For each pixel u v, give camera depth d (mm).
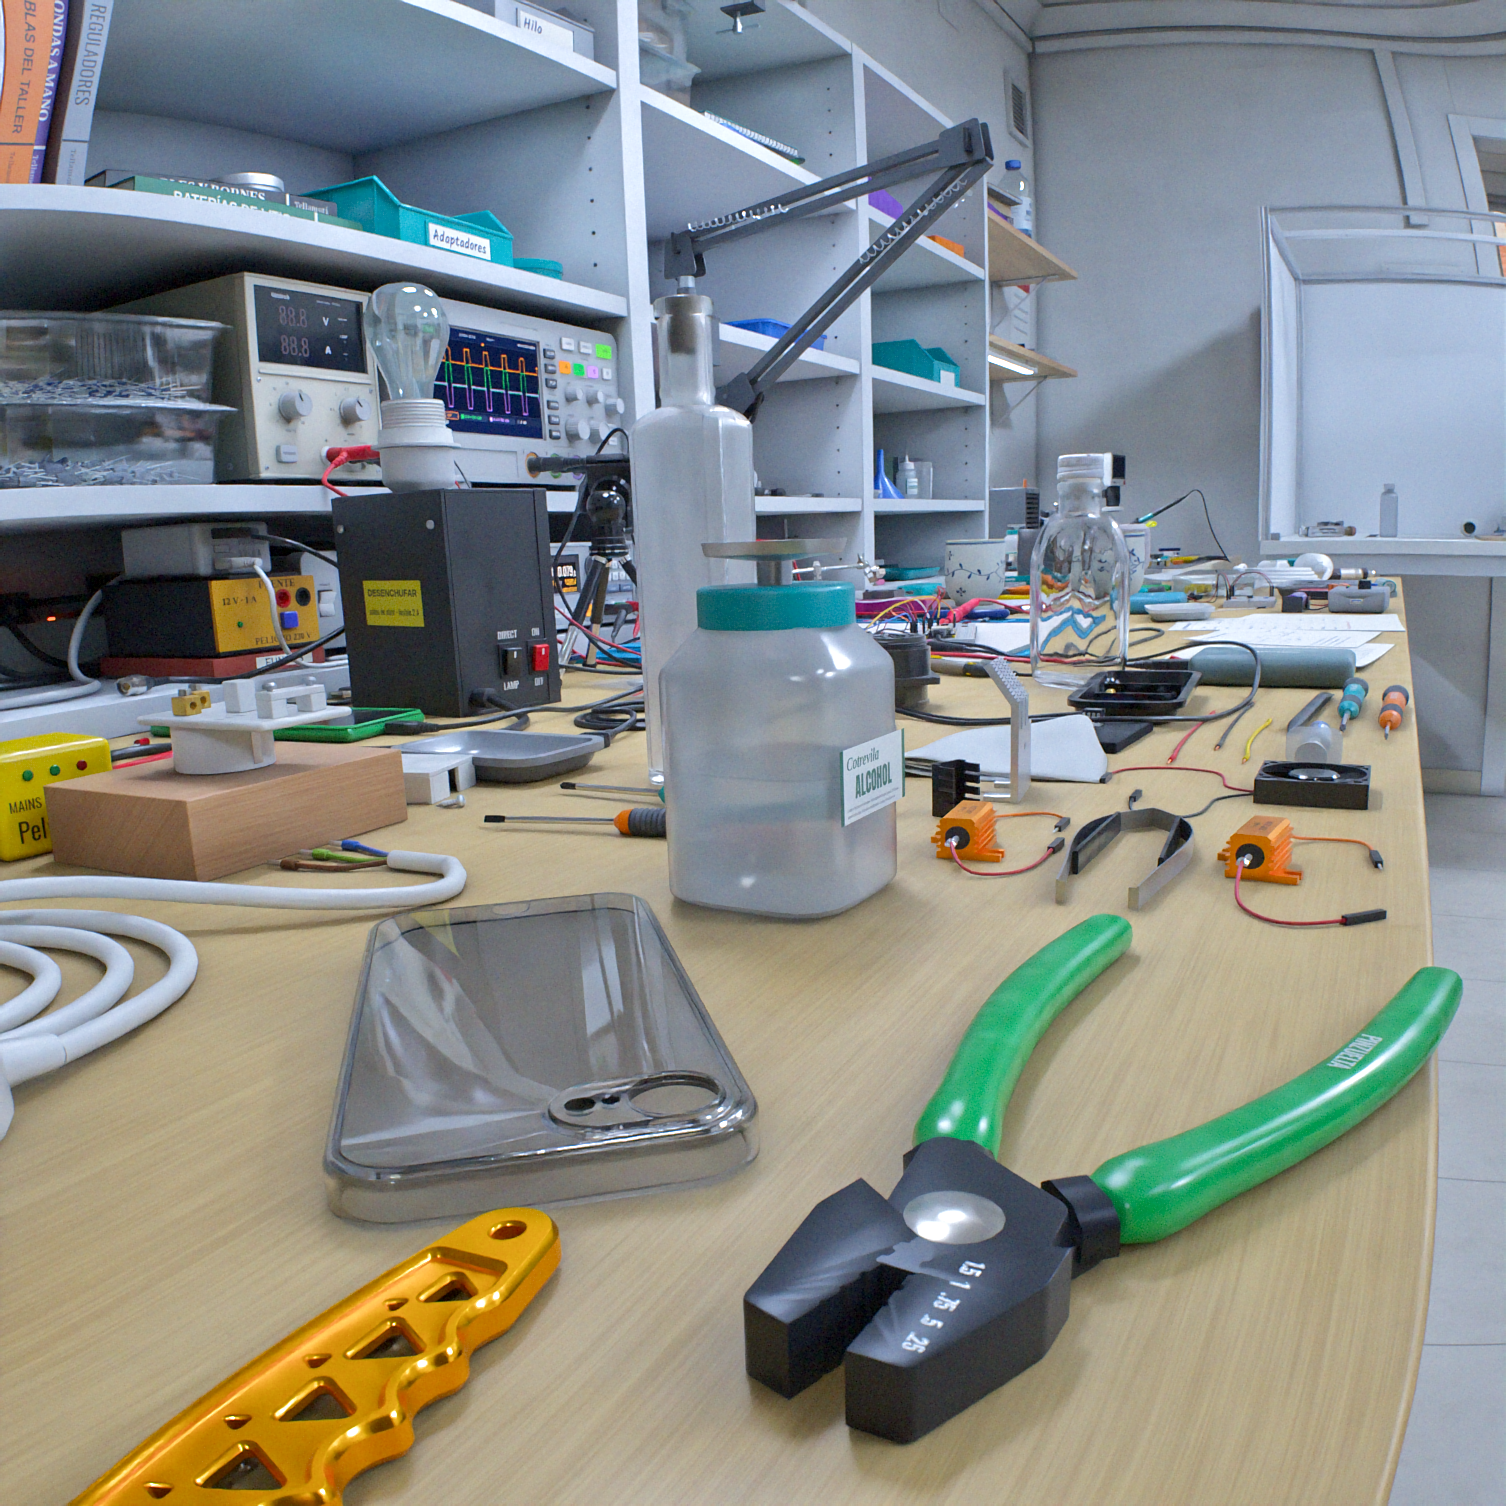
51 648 1000
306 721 438
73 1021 280
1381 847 400
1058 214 3824
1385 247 3403
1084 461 777
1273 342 2667
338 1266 187
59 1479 128
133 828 418
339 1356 157
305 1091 250
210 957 335
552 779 567
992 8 3351
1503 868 2840
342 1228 198
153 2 782
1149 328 3773
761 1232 194
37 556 1051
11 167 659
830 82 1674
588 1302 177
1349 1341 156
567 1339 169
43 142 690
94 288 921
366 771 473
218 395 883
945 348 2273
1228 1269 177
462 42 1019
